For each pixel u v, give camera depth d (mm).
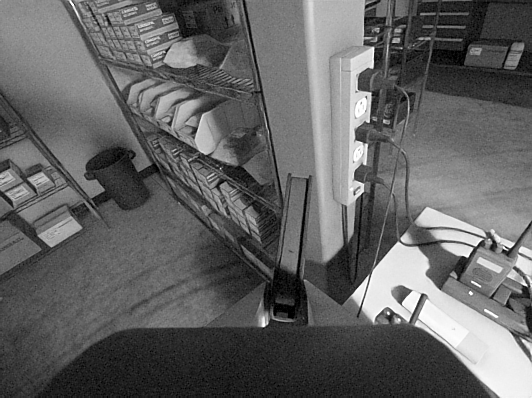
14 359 1546
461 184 1934
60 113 2086
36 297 1868
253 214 1167
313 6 346
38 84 1926
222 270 1760
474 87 2971
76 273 1970
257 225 1180
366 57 403
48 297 1849
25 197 1773
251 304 127
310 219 654
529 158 2002
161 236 2099
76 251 2149
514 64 2668
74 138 2219
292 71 426
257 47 453
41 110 2000
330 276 800
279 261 153
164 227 2170
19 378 1455
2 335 1683
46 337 1620
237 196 1266
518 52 2591
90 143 2315
